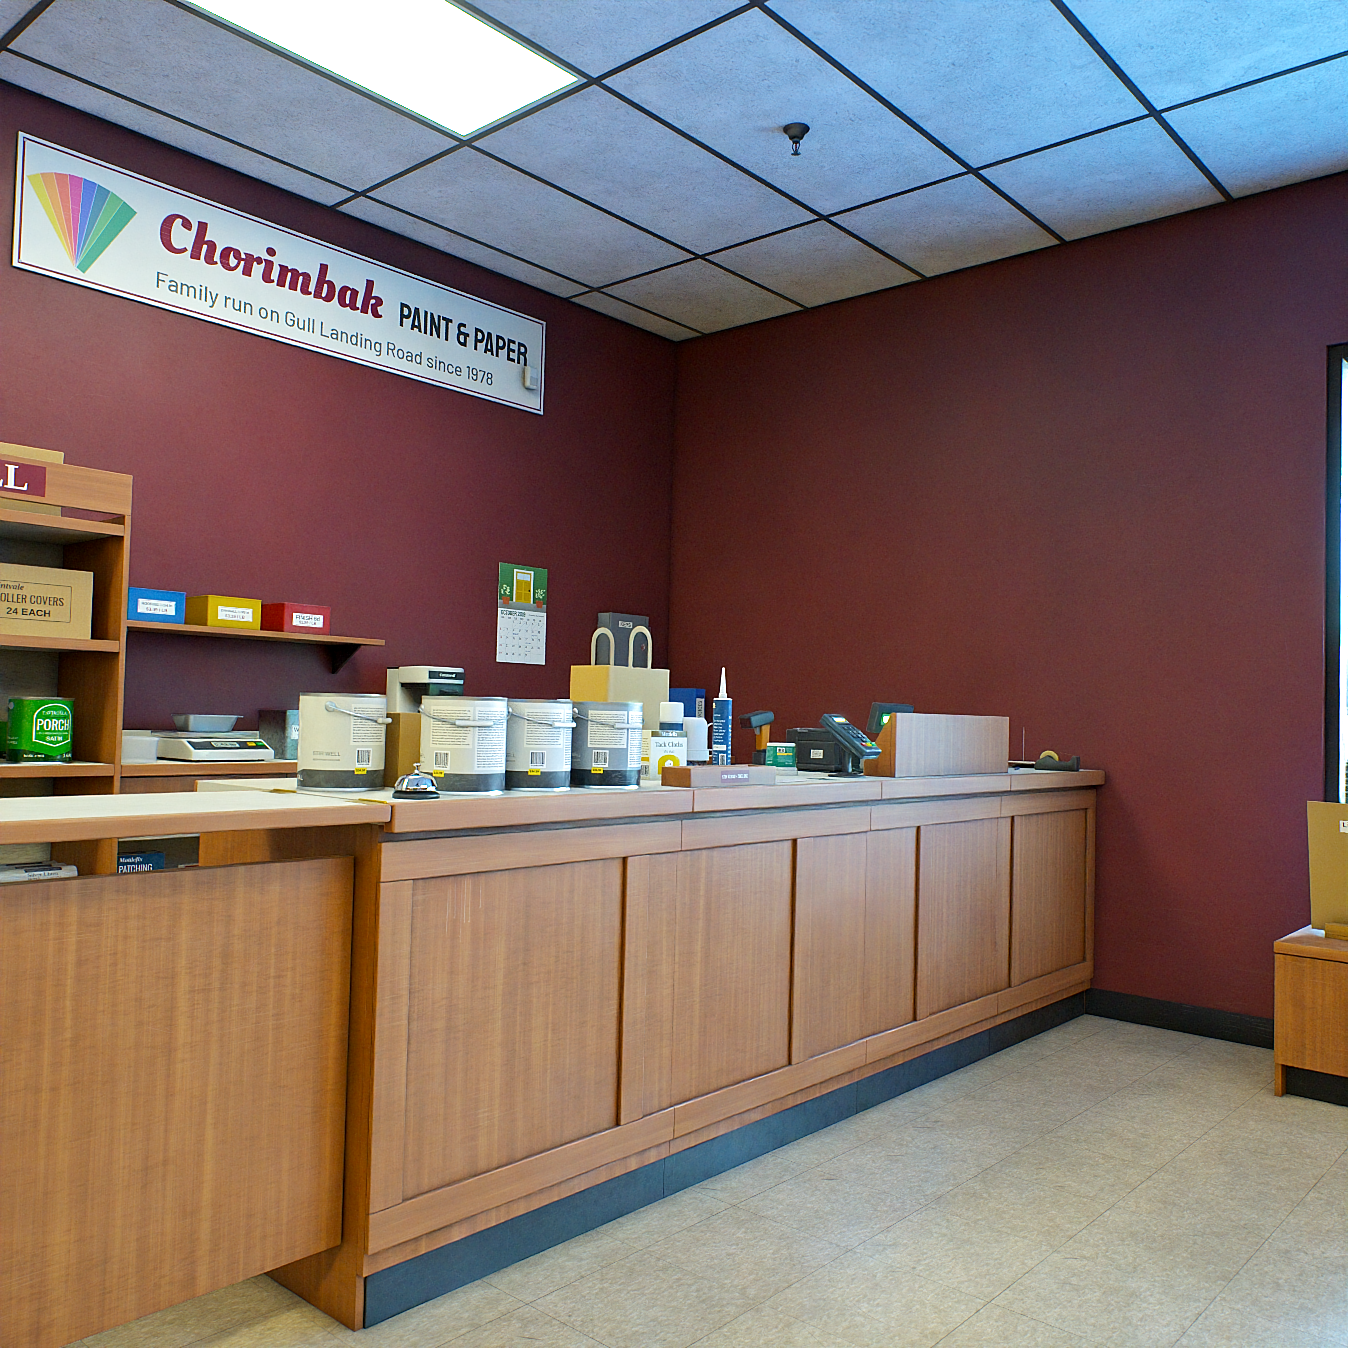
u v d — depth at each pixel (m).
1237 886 4.086
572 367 5.405
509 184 4.204
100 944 1.748
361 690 4.552
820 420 5.338
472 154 3.984
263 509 4.244
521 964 2.292
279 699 4.290
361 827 2.079
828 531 5.284
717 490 5.726
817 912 3.057
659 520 5.853
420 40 3.319
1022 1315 2.147
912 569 4.991
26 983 1.671
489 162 4.039
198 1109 1.861
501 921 2.254
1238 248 4.171
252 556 4.212
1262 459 4.089
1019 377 4.704
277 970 1.964
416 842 2.092
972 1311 2.157
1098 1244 2.450
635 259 4.866
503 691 5.090
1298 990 3.431
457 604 4.903
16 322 3.625
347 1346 1.985
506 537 5.105
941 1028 3.526
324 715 2.266
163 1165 1.818
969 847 3.689
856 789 3.116
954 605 4.853
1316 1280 2.314
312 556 4.393
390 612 4.653
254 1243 1.932
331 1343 1.993
